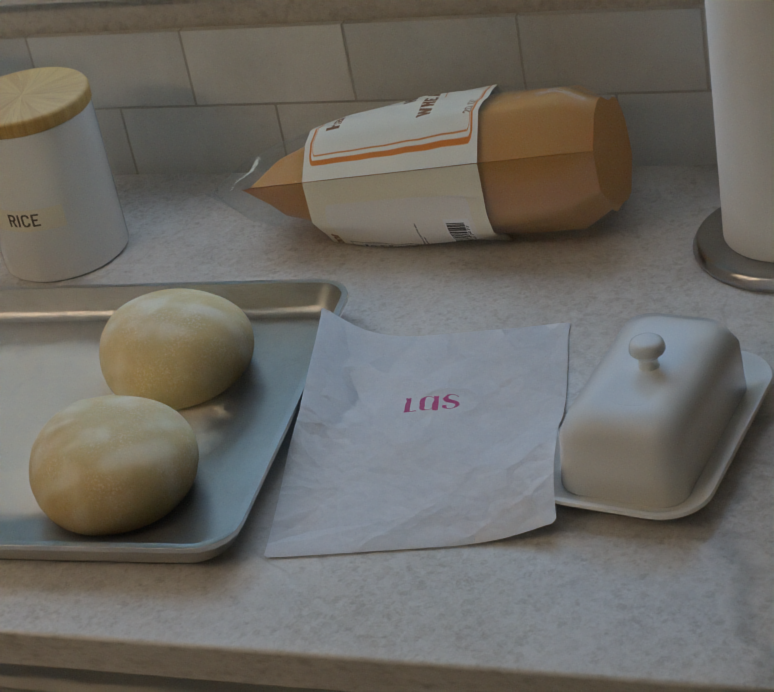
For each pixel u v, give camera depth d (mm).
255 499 1231
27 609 1172
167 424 1230
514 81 1531
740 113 1297
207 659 1117
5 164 1484
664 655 1037
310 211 1472
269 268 1500
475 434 1249
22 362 1434
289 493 1226
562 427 1156
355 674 1086
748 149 1309
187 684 1173
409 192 1433
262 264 1508
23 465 1309
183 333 1315
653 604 1074
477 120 1410
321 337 1337
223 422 1315
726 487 1156
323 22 1558
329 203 1463
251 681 1116
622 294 1373
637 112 1514
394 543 1162
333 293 1410
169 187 1661
